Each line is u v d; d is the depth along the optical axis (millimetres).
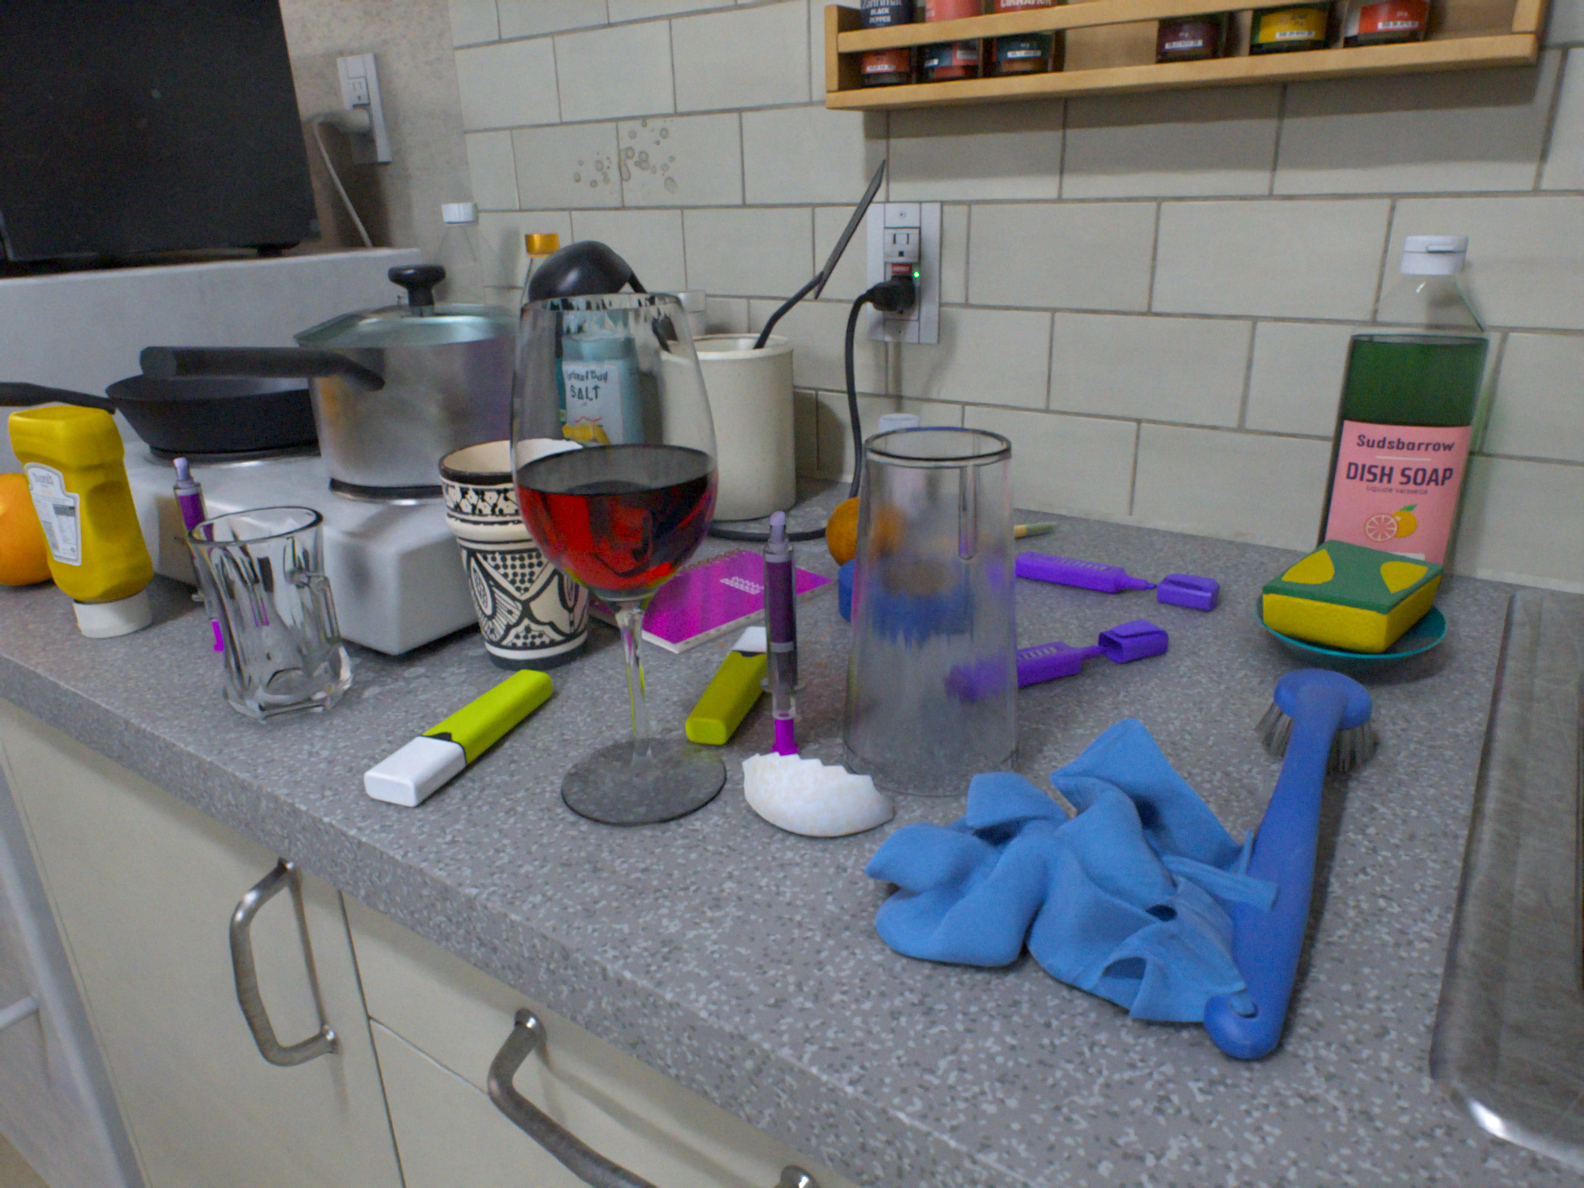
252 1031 618
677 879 435
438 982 559
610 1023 400
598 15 1000
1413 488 663
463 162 1175
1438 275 686
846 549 736
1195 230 761
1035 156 809
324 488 743
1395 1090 325
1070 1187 298
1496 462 701
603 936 403
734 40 926
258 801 521
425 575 634
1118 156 775
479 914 431
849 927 404
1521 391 680
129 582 683
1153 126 755
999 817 420
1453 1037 339
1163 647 619
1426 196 678
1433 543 674
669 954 392
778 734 522
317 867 506
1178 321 788
